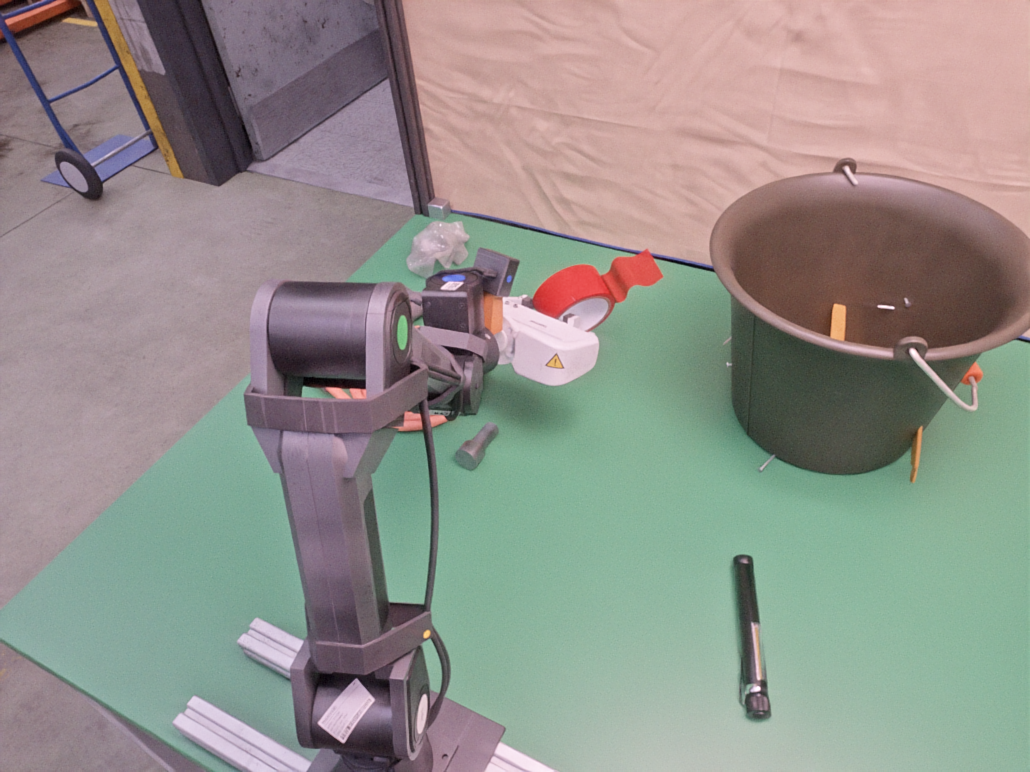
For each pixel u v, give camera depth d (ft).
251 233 8.721
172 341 7.425
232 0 8.736
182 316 7.699
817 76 2.953
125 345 7.431
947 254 2.780
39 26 14.378
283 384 1.520
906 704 2.237
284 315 1.435
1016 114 2.730
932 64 2.753
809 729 2.206
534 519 2.792
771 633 2.419
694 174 3.490
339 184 9.349
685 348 3.389
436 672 2.404
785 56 2.968
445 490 2.916
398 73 3.731
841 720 2.218
